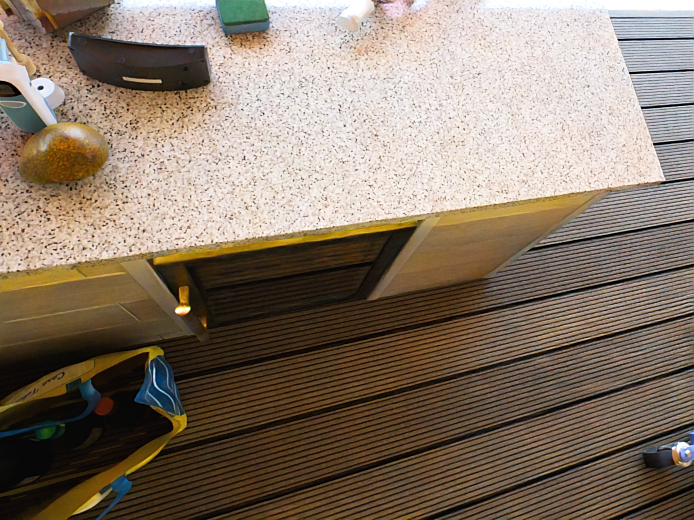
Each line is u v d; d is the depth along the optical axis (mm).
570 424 1751
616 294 1979
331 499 1474
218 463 1427
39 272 715
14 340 1123
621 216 2112
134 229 752
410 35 1015
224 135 838
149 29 864
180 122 825
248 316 1468
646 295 2016
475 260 1534
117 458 1368
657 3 2642
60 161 694
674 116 2398
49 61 799
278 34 931
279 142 861
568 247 1991
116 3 863
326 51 948
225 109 854
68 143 697
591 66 1127
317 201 845
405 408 1616
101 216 745
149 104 821
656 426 1839
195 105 842
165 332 1410
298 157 862
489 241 1354
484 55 1052
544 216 1251
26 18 763
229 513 1395
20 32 802
